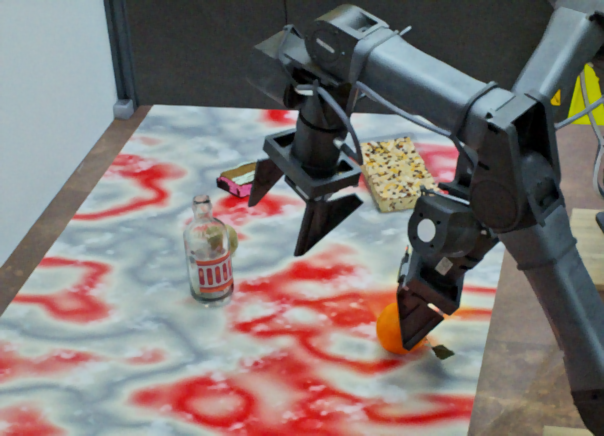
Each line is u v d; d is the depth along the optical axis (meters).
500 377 1.728
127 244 2.072
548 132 1.404
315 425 1.672
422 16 3.487
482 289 1.899
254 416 1.695
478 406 1.682
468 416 1.665
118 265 2.022
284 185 2.195
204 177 2.237
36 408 1.740
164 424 1.694
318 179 1.571
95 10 2.338
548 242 1.401
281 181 2.207
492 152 1.368
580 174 2.159
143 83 3.606
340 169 1.593
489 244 1.643
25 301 1.956
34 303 1.950
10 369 1.817
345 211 1.597
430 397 1.702
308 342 1.821
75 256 2.053
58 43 2.198
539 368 1.738
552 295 1.424
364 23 1.479
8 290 1.986
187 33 3.530
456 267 1.669
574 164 2.188
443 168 2.205
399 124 2.351
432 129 1.412
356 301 1.896
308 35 1.484
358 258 1.991
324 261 1.991
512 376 1.728
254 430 1.672
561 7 1.652
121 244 2.073
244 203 2.154
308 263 1.989
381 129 2.339
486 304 1.867
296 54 1.509
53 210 2.180
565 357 1.453
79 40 2.279
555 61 1.628
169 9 3.498
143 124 2.422
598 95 3.137
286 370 1.771
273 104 3.625
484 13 3.477
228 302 1.917
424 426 1.655
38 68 2.130
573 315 1.420
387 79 1.434
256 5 3.485
